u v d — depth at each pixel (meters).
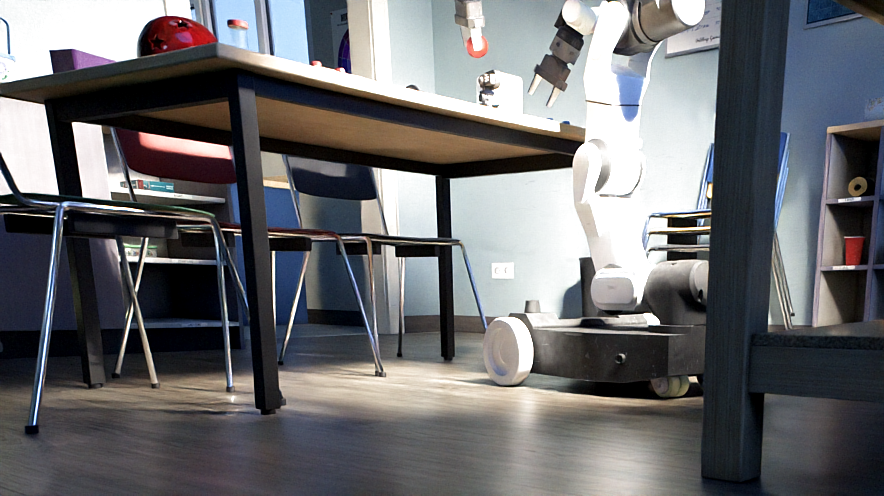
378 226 5.214
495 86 2.603
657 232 4.047
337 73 2.117
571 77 4.803
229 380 2.543
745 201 1.345
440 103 2.356
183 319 4.148
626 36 2.486
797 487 1.390
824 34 3.991
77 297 2.556
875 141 3.886
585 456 1.632
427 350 4.101
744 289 1.364
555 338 2.593
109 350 3.690
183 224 2.742
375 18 5.021
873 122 3.514
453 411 2.195
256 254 2.060
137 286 2.801
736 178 1.349
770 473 1.489
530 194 5.076
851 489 1.378
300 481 1.433
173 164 2.941
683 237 4.089
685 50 4.372
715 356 1.409
